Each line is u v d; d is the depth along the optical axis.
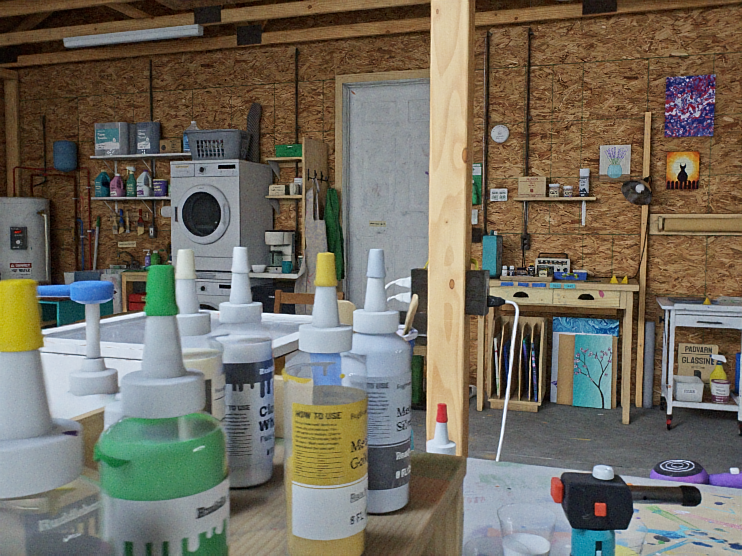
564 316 5.051
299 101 5.619
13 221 6.016
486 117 5.112
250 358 0.537
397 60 5.335
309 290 5.210
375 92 5.526
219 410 0.487
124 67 6.140
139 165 6.153
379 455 0.490
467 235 1.656
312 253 5.188
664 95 4.745
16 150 6.540
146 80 6.075
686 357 4.633
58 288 0.675
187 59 5.930
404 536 0.462
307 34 5.343
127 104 6.154
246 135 5.410
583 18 4.882
